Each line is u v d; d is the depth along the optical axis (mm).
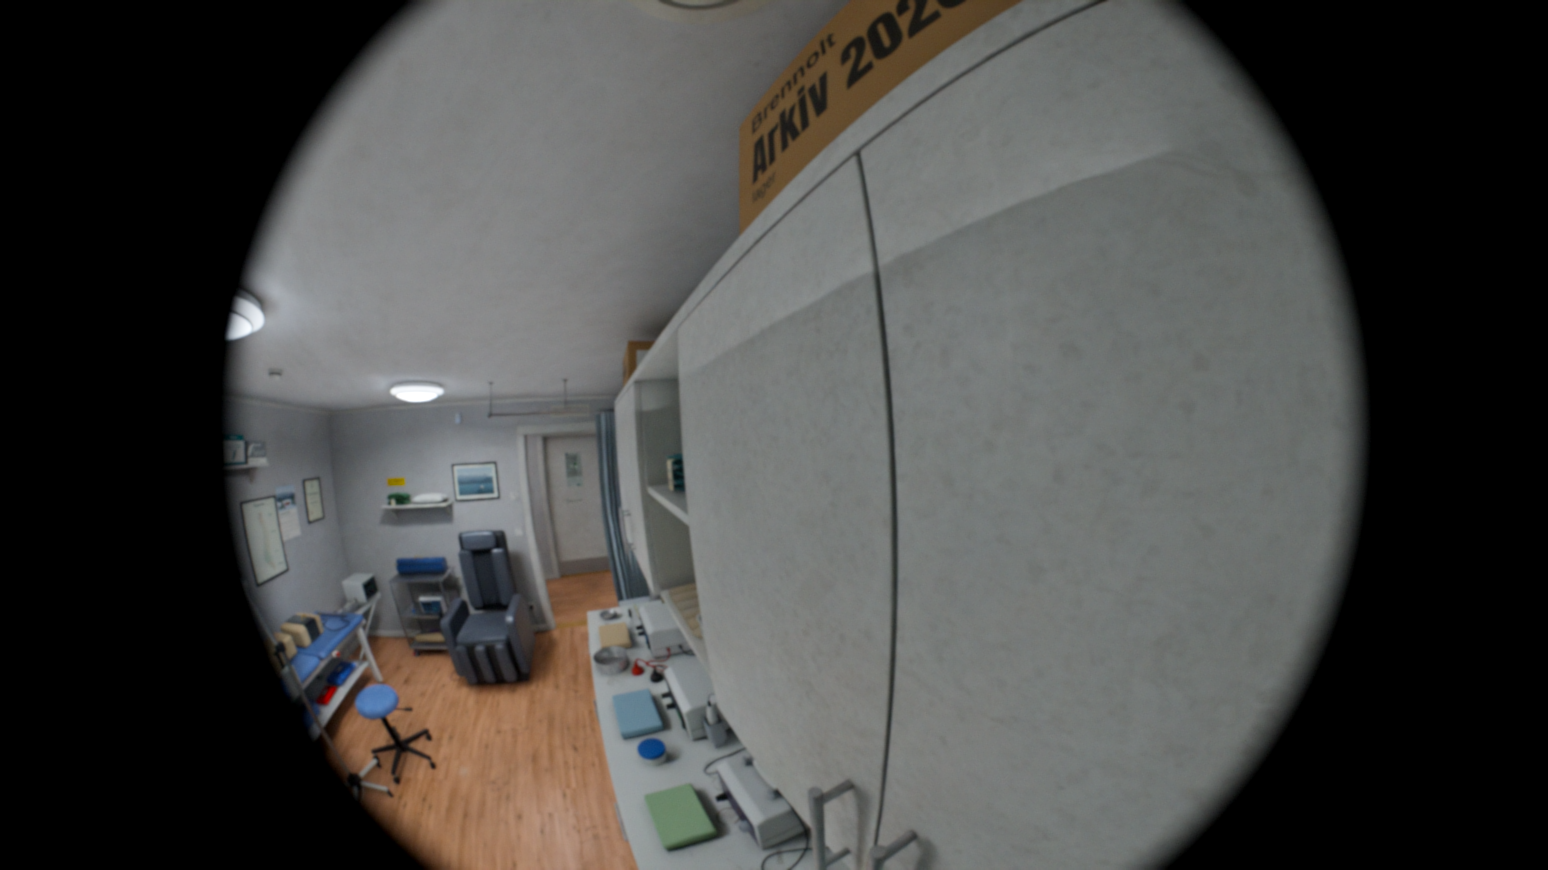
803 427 226
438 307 775
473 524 2631
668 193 580
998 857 83
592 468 4790
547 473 4432
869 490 178
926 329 143
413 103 170
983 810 101
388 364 1107
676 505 652
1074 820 62
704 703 973
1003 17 74
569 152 405
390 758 650
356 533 1814
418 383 1574
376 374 1186
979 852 93
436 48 119
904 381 156
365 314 606
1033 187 93
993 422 120
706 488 401
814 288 208
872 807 170
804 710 244
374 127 154
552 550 4309
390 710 781
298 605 788
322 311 450
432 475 2418
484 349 1301
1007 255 108
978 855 93
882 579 171
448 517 2485
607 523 2491
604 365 2049
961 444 132
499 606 2440
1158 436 70
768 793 593
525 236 598
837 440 198
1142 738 56
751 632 322
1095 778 64
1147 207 62
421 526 2301
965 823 107
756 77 336
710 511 395
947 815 118
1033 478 107
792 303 230
